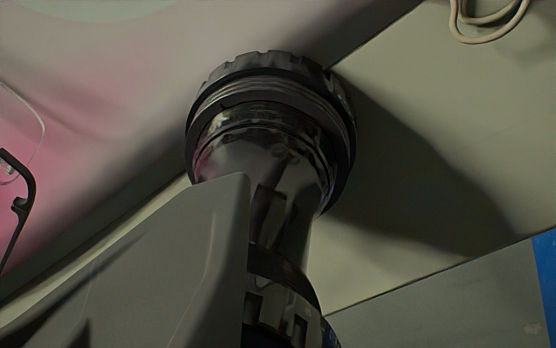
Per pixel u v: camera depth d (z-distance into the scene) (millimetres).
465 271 1261
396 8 187
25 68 212
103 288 120
